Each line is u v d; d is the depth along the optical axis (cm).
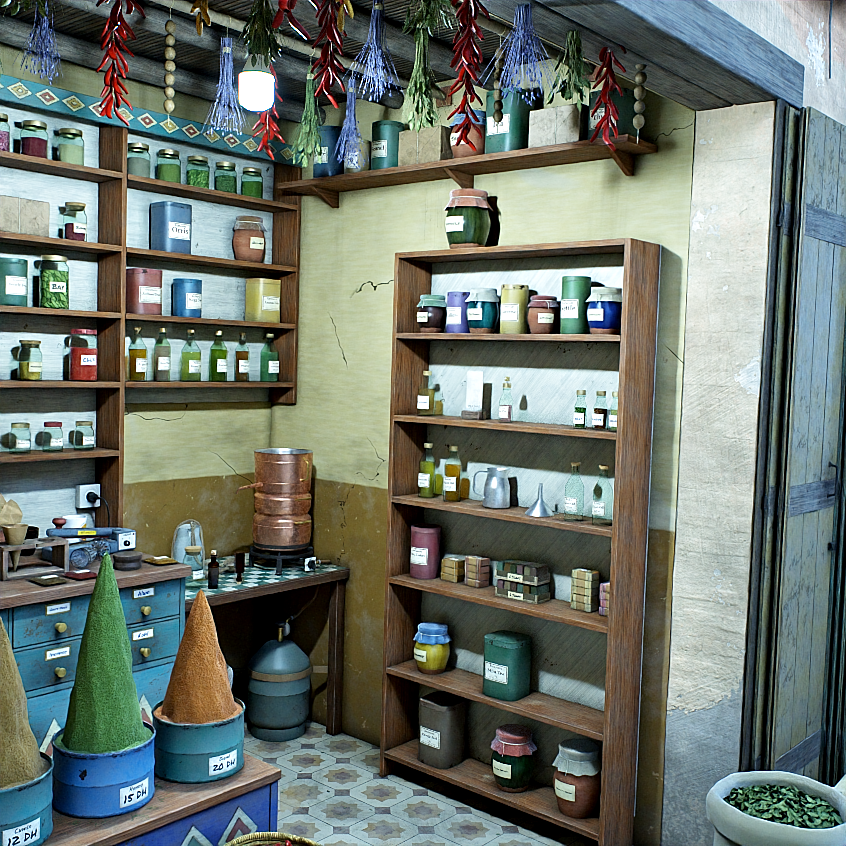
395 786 360.8
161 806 191.9
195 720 203.4
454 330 348.5
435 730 353.4
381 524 392.4
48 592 296.1
